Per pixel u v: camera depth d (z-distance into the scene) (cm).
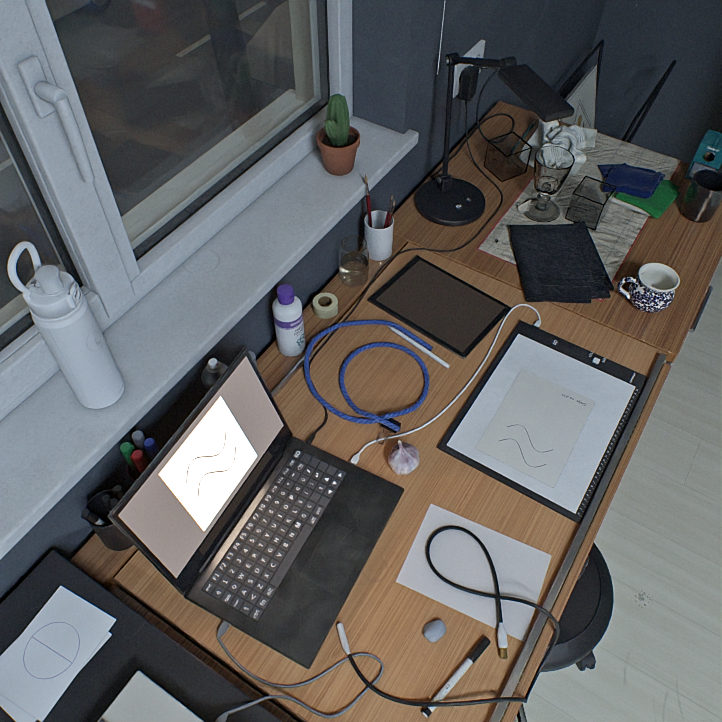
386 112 149.8
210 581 104.1
